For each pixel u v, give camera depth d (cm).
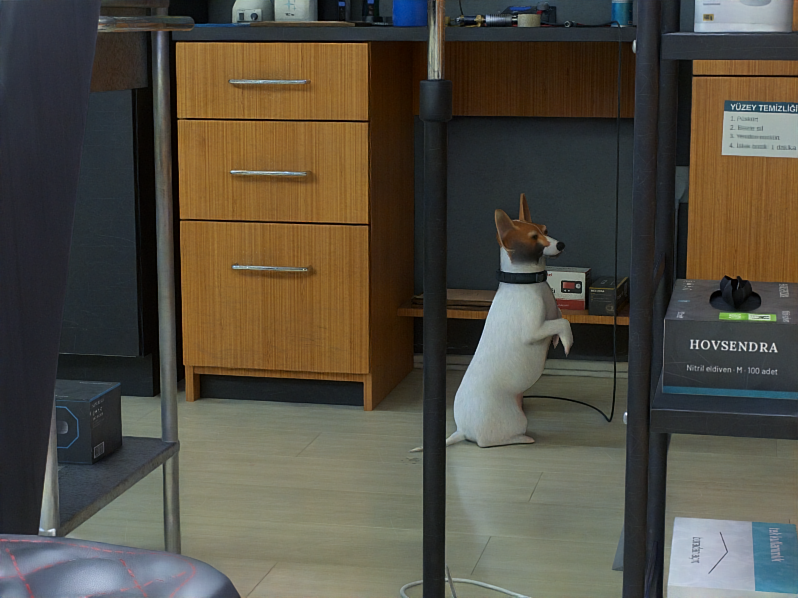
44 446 83.1
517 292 304.2
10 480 79.0
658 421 138.6
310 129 328.7
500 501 274.5
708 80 308.7
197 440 314.4
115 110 333.8
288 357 338.0
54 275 85.0
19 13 81.7
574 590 231.5
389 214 347.5
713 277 314.8
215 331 340.5
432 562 203.7
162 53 204.0
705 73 308.6
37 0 83.9
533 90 360.3
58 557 64.8
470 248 373.5
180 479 287.6
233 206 335.0
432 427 200.6
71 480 194.8
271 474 290.8
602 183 364.5
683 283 162.9
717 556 163.5
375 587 232.7
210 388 349.2
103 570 62.8
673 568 160.0
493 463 298.1
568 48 357.1
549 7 351.2
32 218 82.6
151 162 344.0
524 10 349.9
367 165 327.4
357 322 333.4
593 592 230.7
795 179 308.3
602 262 367.5
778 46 131.3
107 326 342.3
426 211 196.5
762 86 306.7
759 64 306.2
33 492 81.6
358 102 325.6
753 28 155.9
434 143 194.6
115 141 334.9
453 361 377.3
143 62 202.9
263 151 331.6
